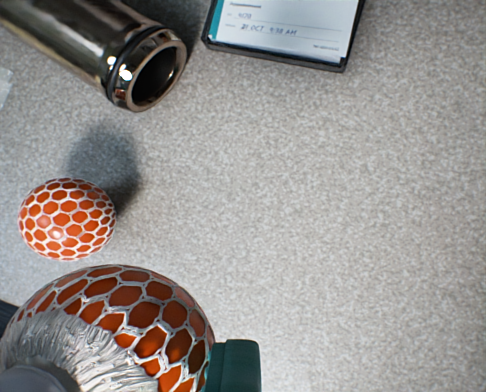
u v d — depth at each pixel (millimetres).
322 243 329
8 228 363
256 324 334
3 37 368
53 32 297
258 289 334
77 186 296
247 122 339
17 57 366
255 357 111
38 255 359
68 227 285
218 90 343
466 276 315
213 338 137
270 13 320
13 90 366
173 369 116
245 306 335
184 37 348
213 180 341
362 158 327
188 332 123
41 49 313
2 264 363
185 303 129
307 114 333
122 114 353
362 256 325
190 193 343
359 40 330
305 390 328
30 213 287
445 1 322
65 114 359
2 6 305
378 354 322
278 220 334
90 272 130
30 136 363
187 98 346
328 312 327
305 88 334
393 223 323
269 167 336
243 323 335
